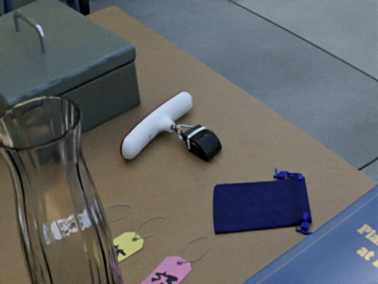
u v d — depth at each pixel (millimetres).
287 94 2282
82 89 792
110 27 1061
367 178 694
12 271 635
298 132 775
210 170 735
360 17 2728
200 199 697
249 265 613
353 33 2612
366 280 467
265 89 2322
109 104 827
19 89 754
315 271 482
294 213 657
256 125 795
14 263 644
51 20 905
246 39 2644
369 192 545
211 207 685
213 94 862
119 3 3077
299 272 483
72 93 785
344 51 2496
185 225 667
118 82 822
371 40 2552
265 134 779
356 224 516
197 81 893
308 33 2642
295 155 740
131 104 849
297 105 2221
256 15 2819
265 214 663
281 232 644
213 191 705
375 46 2510
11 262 645
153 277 612
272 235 642
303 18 2759
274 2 2916
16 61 814
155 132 783
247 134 782
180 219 675
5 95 747
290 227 648
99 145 795
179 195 706
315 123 2126
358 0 2871
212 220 669
